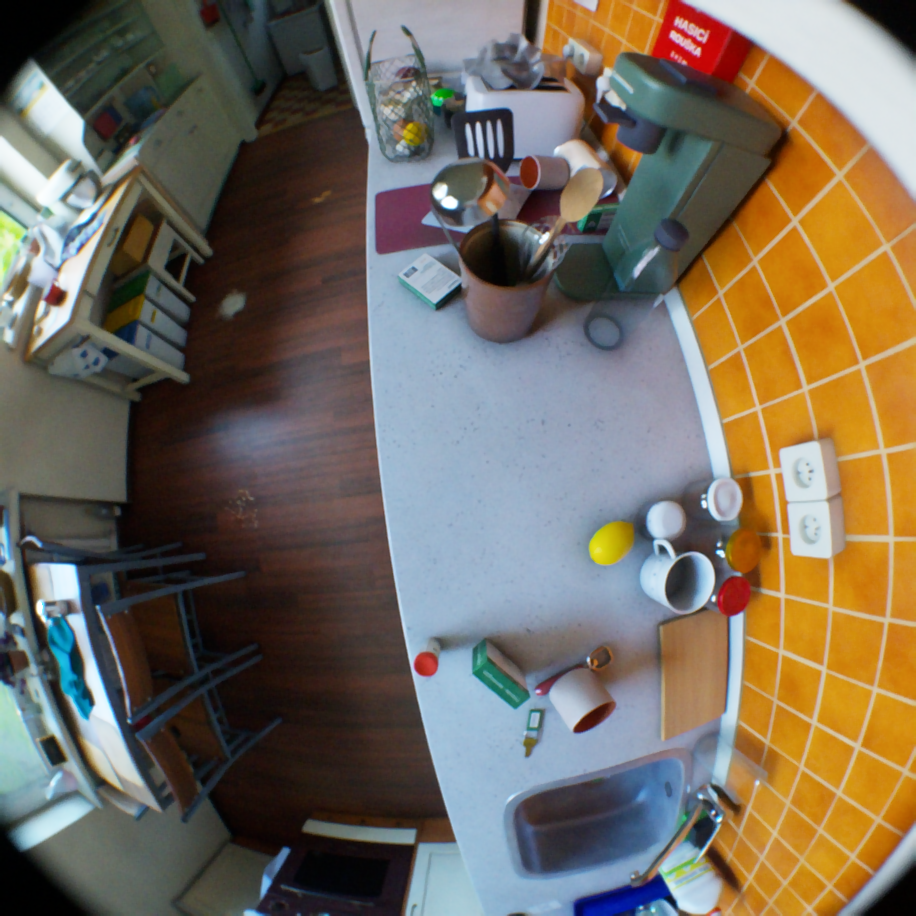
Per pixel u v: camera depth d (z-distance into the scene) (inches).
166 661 34.69
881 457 8.42
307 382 57.78
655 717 18.85
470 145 23.73
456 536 20.88
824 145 5.81
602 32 14.31
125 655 22.50
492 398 22.03
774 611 15.68
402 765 48.04
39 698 17.45
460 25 21.51
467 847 17.14
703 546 20.57
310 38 62.30
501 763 18.59
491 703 19.33
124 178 30.39
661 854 12.66
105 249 30.59
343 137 68.56
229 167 67.89
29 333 25.86
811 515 12.44
